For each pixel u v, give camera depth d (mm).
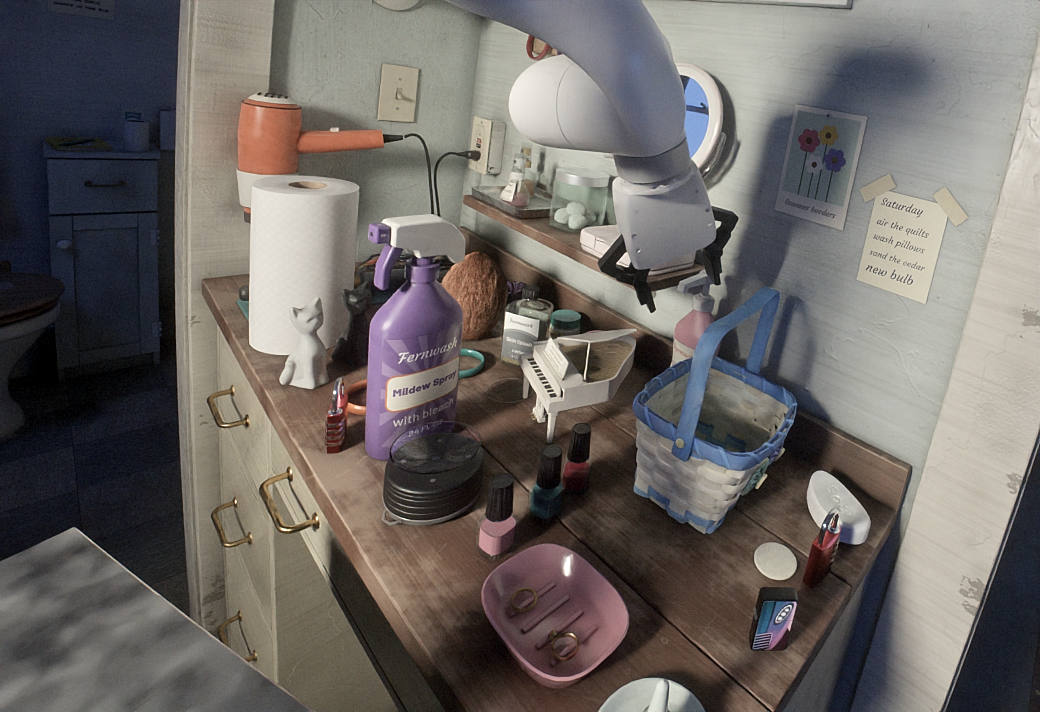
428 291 543
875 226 640
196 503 876
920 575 595
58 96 1536
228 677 295
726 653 411
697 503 514
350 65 950
